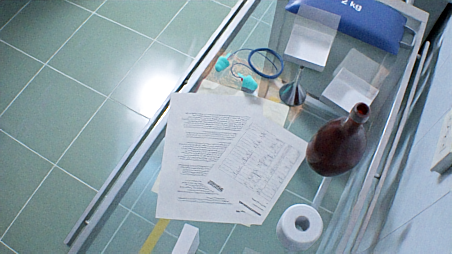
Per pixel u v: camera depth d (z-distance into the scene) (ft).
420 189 2.498
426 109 3.313
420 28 3.690
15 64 6.679
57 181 5.743
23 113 6.238
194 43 7.046
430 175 2.431
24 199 5.581
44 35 7.002
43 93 6.430
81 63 6.742
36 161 5.868
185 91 3.213
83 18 7.220
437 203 2.084
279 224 2.602
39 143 6.009
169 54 6.908
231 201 2.801
